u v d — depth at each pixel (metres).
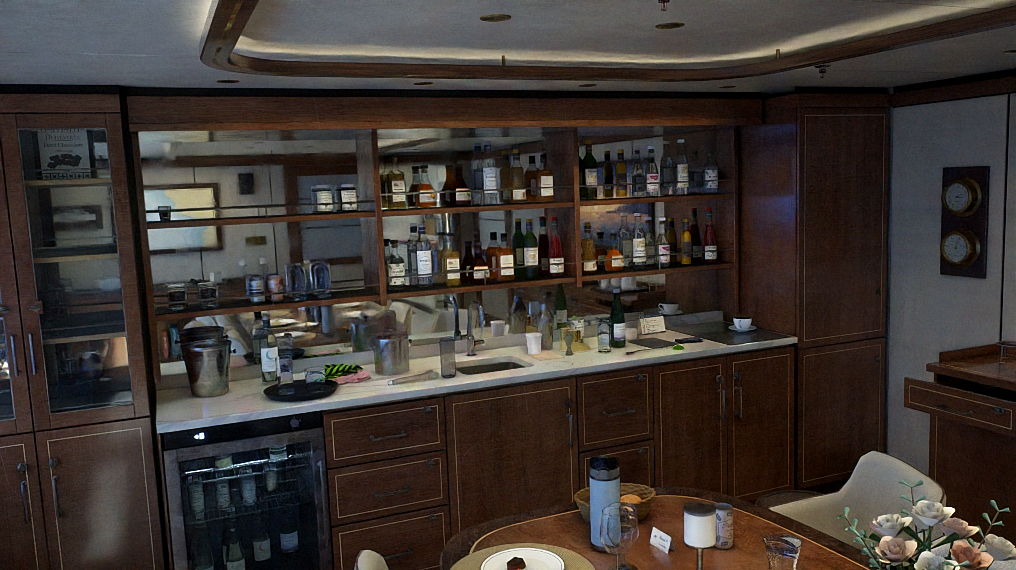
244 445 3.134
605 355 3.874
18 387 2.975
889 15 2.266
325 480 3.272
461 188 3.880
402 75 2.559
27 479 3.016
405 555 3.438
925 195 4.110
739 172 4.463
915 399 3.523
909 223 4.211
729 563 2.111
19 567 3.035
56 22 1.934
